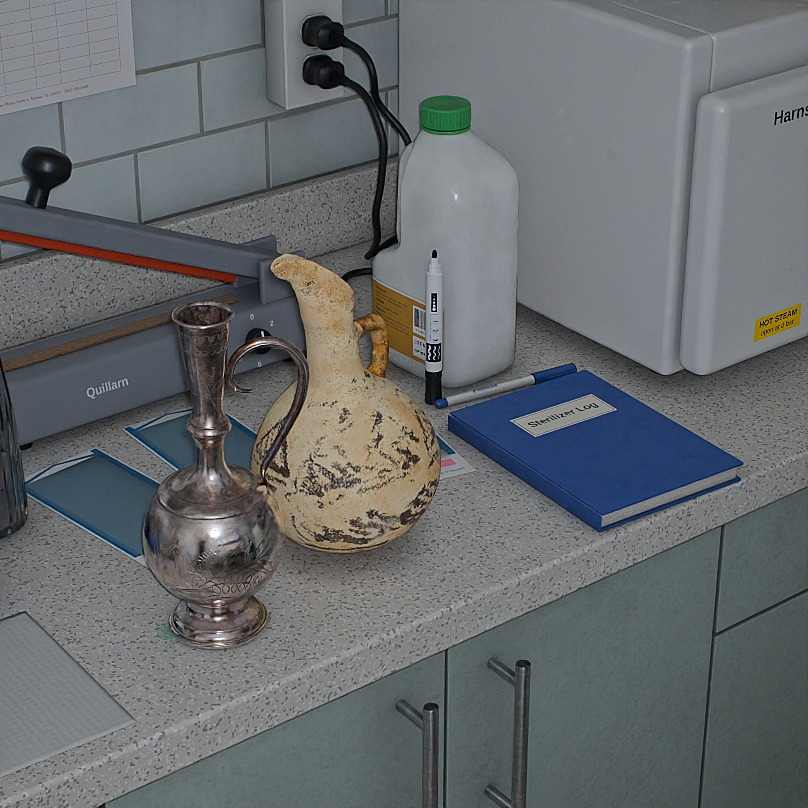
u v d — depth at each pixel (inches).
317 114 80.07
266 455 55.74
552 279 73.81
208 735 54.27
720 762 73.64
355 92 80.88
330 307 57.27
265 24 76.75
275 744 58.38
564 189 71.79
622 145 68.67
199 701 54.45
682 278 68.94
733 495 65.32
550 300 74.26
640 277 69.88
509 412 68.14
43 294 74.13
